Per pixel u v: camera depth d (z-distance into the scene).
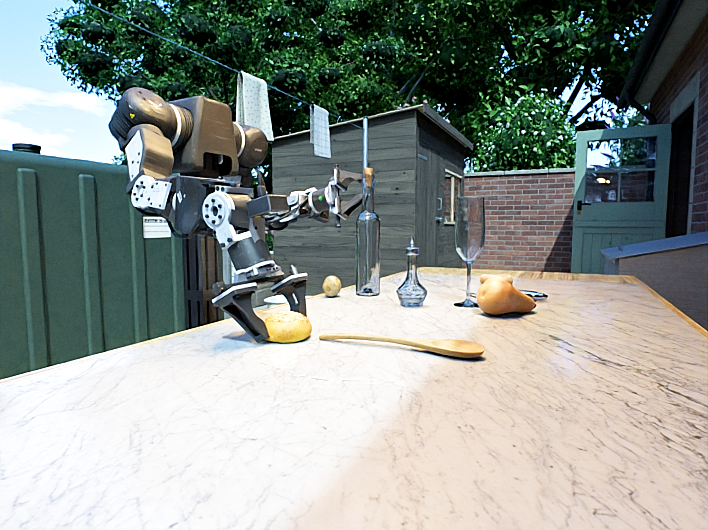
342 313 0.820
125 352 0.562
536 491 0.267
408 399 0.412
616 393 0.424
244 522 0.238
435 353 0.562
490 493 0.265
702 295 2.306
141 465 0.295
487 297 0.776
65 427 0.350
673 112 4.357
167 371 0.489
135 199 0.766
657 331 0.676
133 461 0.300
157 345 0.596
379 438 0.335
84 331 2.462
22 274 2.161
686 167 4.382
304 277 0.699
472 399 0.411
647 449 0.316
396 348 0.585
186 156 0.959
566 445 0.323
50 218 2.271
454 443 0.327
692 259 2.312
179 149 0.972
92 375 0.474
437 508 0.251
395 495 0.263
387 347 0.590
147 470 0.289
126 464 0.296
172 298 3.017
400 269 4.774
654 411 0.381
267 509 0.250
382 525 0.236
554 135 7.165
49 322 2.288
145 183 0.762
